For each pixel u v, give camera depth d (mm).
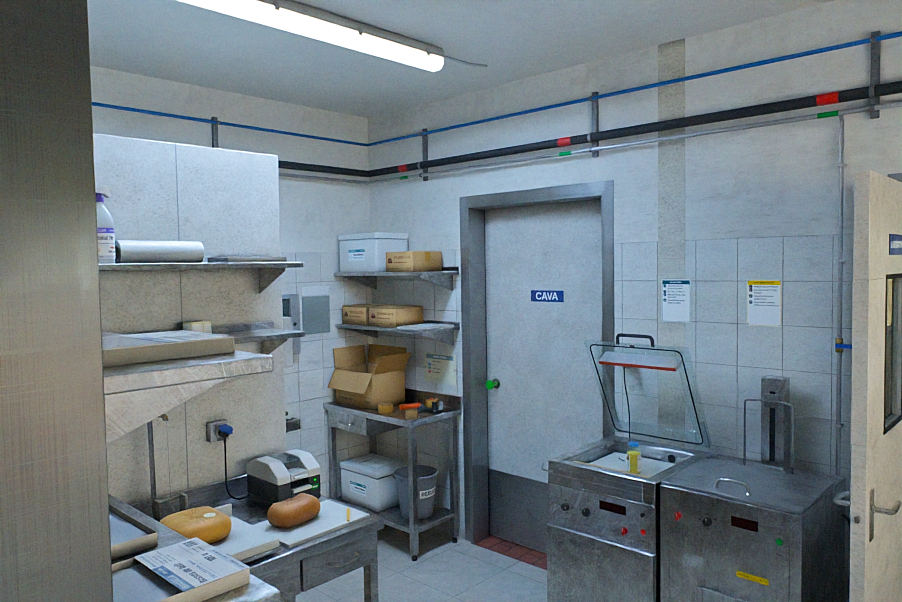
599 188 3651
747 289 3143
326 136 4675
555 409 4122
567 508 3098
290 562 2232
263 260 2643
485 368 4461
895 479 2368
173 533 1122
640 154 3483
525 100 3962
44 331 480
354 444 4913
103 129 3621
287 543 2271
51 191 481
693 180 3299
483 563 4129
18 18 464
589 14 2960
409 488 4162
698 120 3194
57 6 482
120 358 826
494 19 3000
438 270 4399
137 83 3744
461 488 4466
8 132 462
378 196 4894
